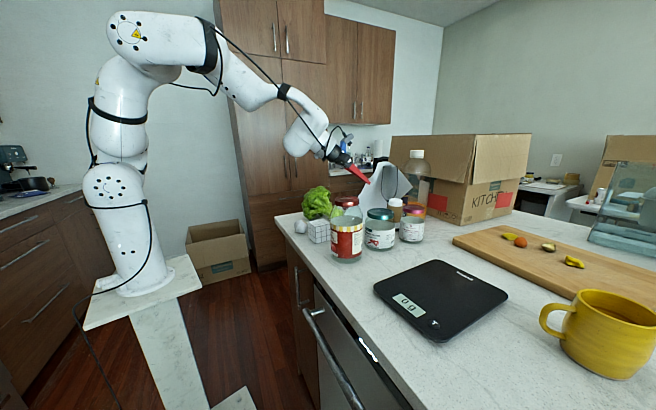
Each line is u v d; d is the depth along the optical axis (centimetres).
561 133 216.2
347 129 278.7
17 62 153.4
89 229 180.1
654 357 33.0
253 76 52.7
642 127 175.1
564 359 33.0
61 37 158.9
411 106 312.9
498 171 79.9
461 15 270.8
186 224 227.5
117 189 48.5
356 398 42.4
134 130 49.3
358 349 49.3
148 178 203.2
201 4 186.9
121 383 120.5
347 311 43.8
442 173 82.9
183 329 64.8
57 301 136.2
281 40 167.1
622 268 51.0
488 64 261.3
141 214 53.6
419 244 68.9
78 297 154.3
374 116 253.3
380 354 35.2
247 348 139.4
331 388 72.3
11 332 106.5
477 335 37.2
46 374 126.0
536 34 220.5
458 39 286.5
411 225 67.2
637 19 169.3
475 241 65.2
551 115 220.4
